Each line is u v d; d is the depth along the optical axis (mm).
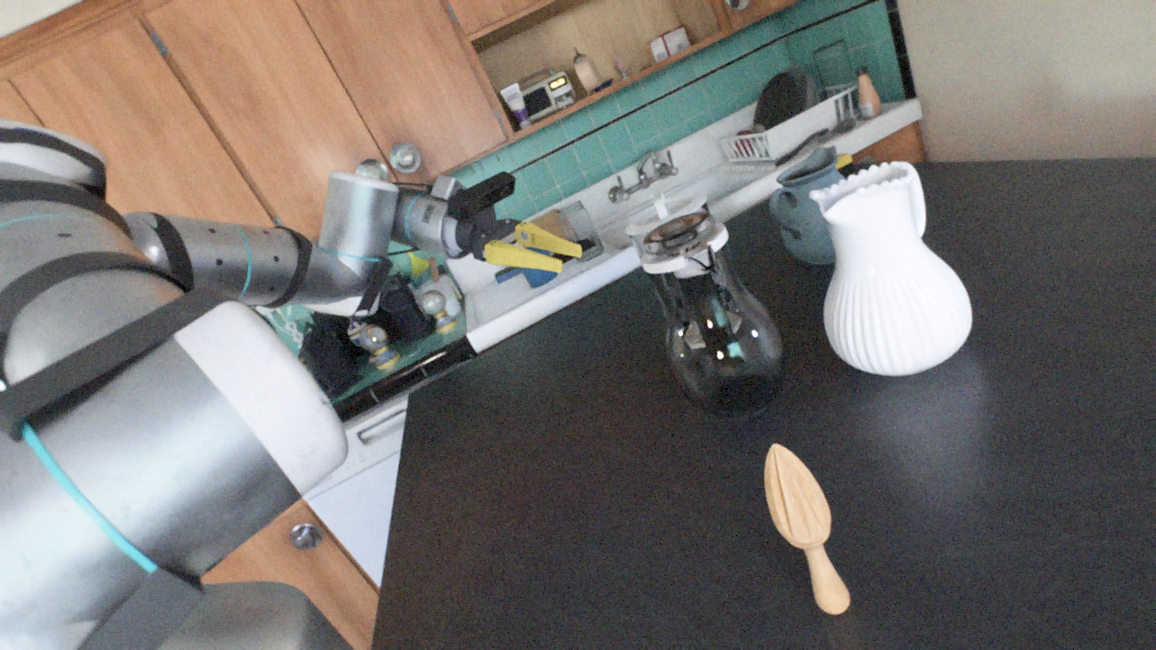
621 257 1548
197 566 249
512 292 1756
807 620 433
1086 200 783
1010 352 589
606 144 2014
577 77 1928
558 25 1868
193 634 252
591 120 1979
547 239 797
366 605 1684
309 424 267
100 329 272
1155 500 396
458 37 1550
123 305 286
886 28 1617
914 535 456
